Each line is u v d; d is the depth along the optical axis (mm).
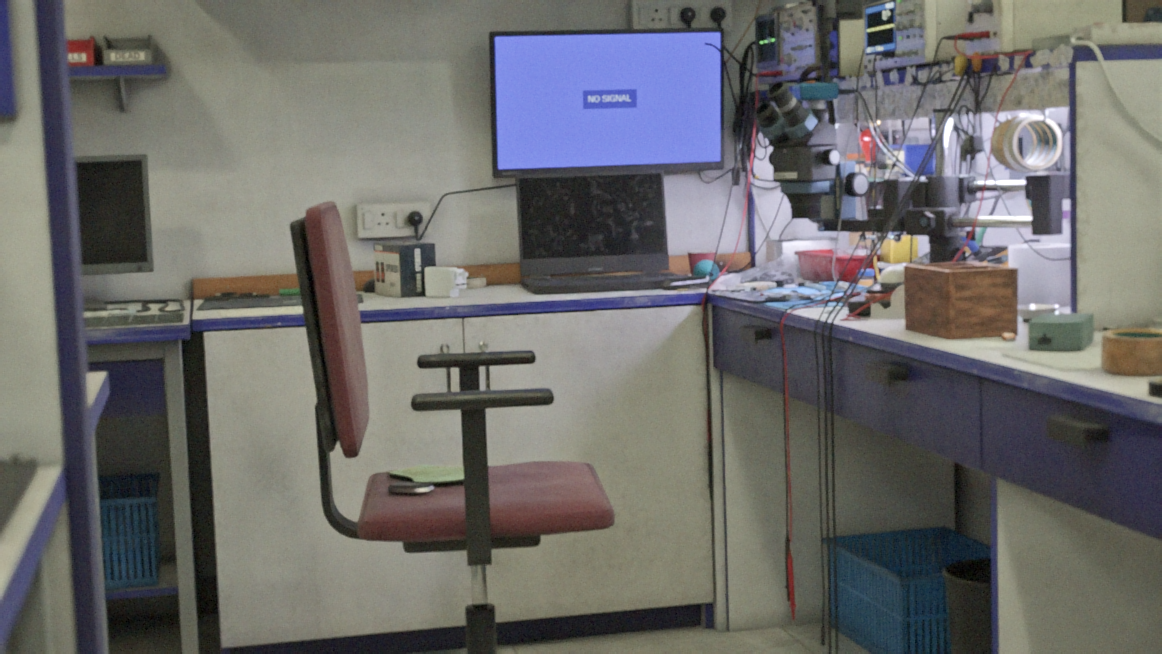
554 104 4056
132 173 3807
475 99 4099
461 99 4092
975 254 3452
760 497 3756
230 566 3537
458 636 3708
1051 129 2826
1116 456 2061
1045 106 2756
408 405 3587
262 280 4009
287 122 4008
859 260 3740
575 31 4039
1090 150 2660
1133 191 2683
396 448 3589
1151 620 2500
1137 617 2495
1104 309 2691
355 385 2808
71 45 3875
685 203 4236
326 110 4025
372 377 3565
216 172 3983
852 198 3191
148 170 3824
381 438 3581
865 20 3502
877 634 3543
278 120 4003
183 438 3422
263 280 4009
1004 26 2905
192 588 3453
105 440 3984
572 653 3649
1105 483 2090
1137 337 2244
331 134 4033
